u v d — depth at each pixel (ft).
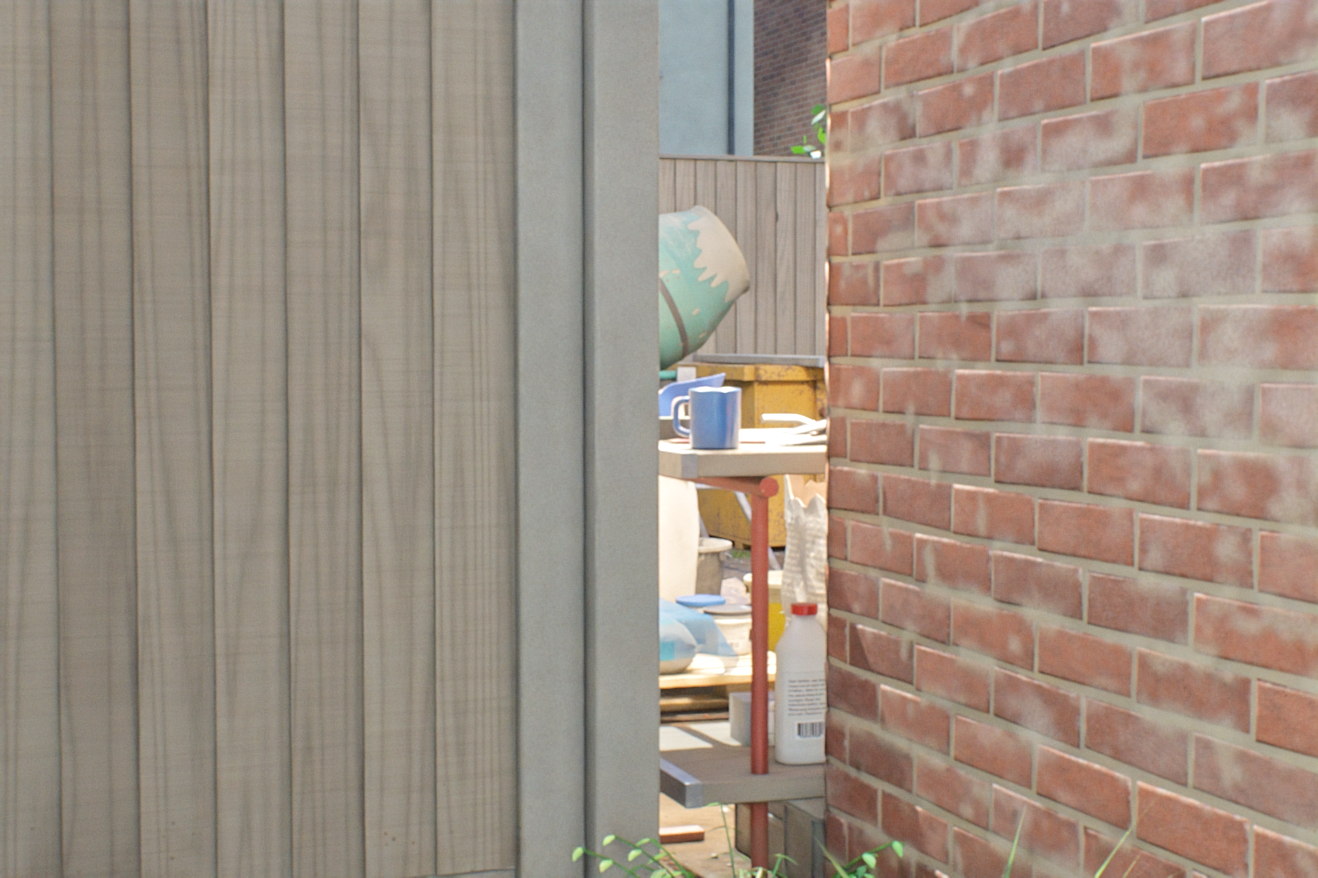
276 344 9.677
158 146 9.453
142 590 9.511
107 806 9.518
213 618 9.644
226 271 9.571
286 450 9.717
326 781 9.832
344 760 9.862
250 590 9.678
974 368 8.812
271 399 9.679
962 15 8.863
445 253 9.892
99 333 9.413
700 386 18.654
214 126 9.521
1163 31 7.382
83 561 9.429
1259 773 6.919
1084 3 7.901
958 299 8.915
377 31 9.745
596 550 9.962
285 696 9.765
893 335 9.548
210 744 9.664
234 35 9.539
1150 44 7.462
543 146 9.949
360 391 9.816
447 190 9.883
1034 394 8.319
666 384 26.496
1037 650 8.337
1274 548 6.814
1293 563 6.719
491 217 9.975
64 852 9.451
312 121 9.670
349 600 9.838
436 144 9.852
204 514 9.607
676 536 18.848
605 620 9.981
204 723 9.649
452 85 9.870
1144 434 7.561
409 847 9.978
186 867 9.645
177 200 9.497
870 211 9.766
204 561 9.617
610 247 9.906
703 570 21.561
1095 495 7.893
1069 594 8.067
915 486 9.363
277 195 9.649
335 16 9.692
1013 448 8.476
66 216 9.335
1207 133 7.140
